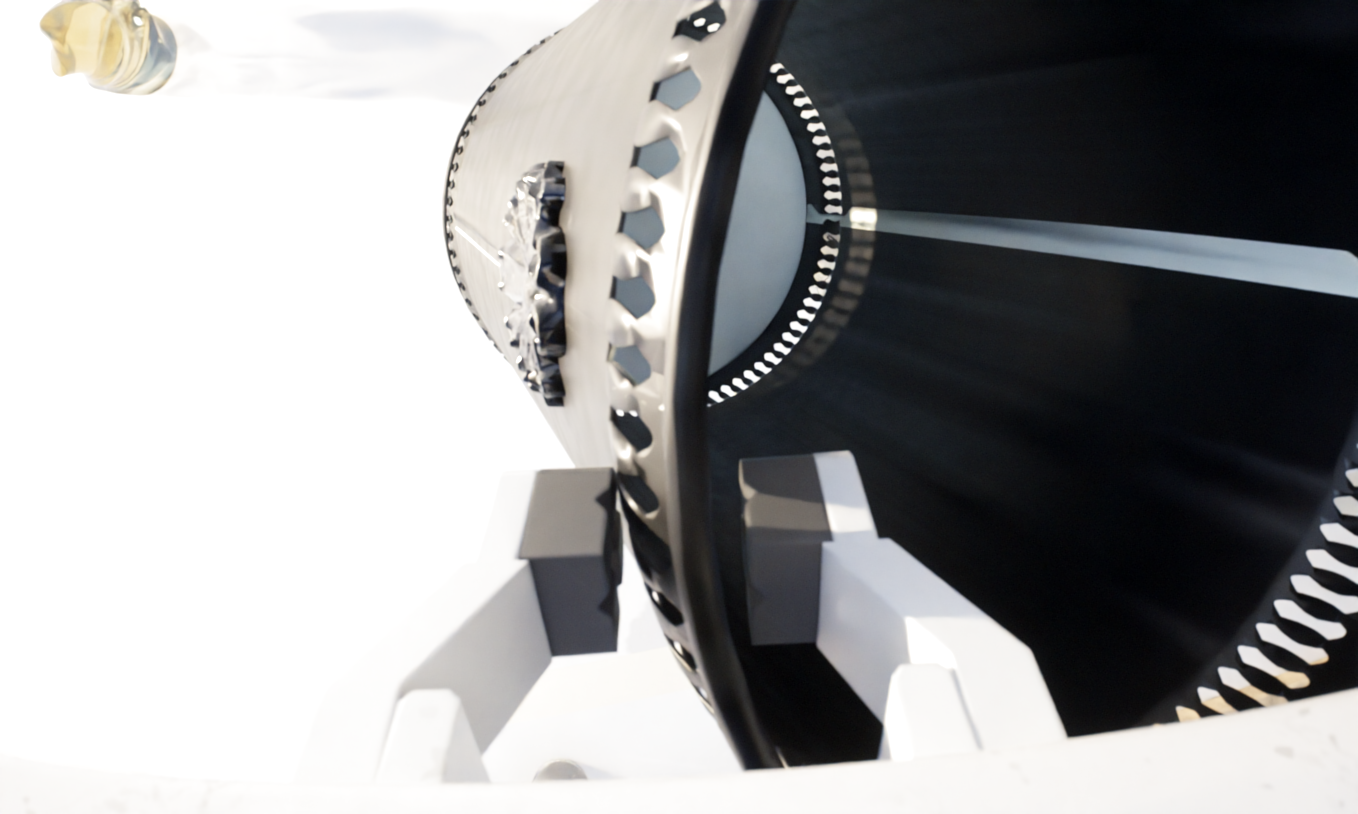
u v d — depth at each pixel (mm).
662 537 89
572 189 131
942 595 79
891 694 71
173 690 504
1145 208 249
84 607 492
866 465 309
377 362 487
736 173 71
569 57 179
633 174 90
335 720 67
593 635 93
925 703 68
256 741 513
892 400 336
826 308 419
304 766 63
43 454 477
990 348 308
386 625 509
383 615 508
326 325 482
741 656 163
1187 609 191
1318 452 191
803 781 56
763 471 97
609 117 119
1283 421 202
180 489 487
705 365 73
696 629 78
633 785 56
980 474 273
